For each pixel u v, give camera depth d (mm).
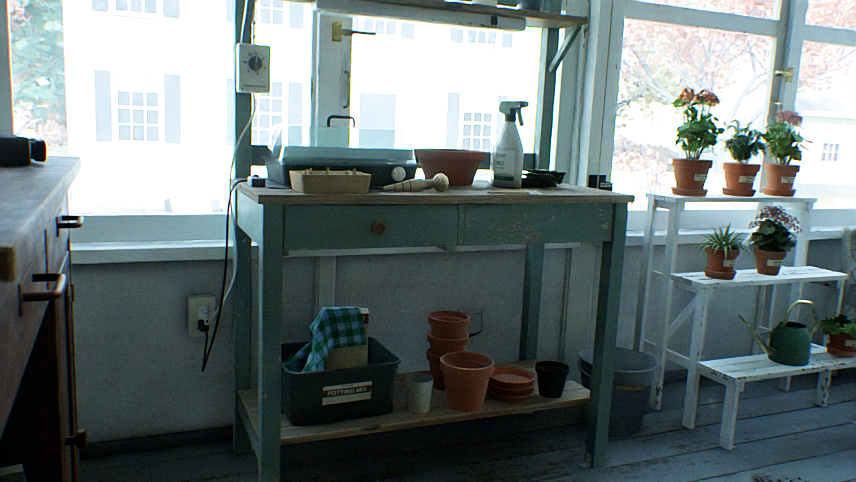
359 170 1801
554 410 2504
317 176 1607
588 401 2093
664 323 2488
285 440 1740
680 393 2722
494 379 2018
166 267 2014
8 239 472
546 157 2314
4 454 1031
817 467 2153
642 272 2586
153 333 2030
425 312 2361
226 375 2133
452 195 1743
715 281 2345
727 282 2341
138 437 2058
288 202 1586
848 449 2293
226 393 2143
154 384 2054
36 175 920
